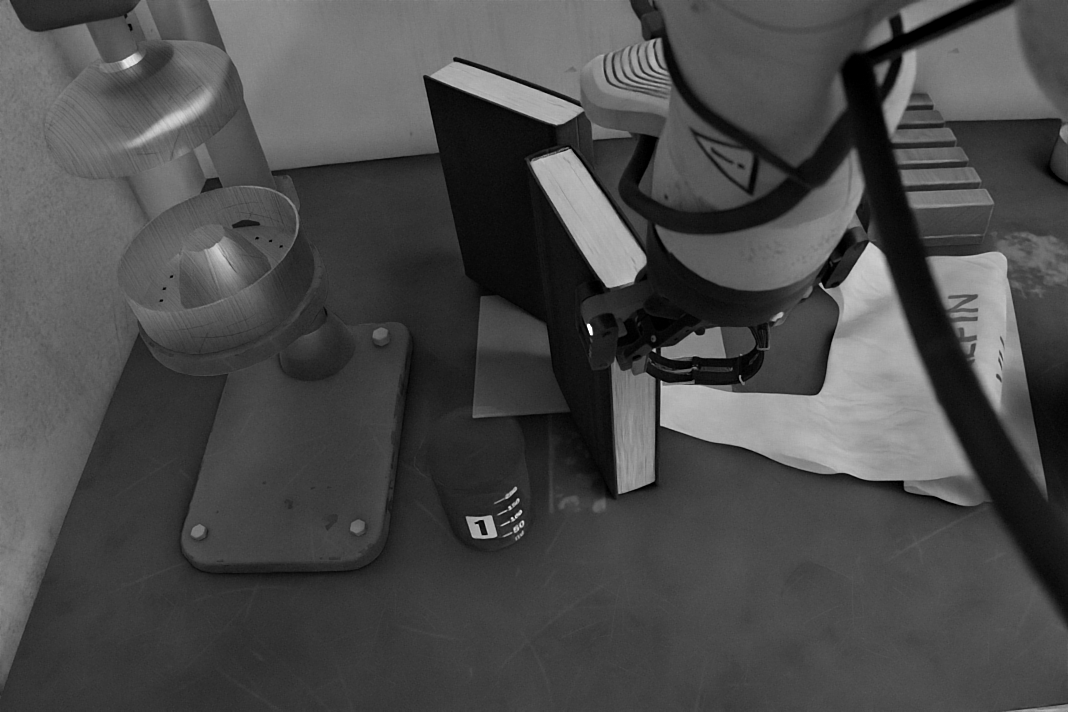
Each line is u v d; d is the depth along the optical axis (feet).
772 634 1.873
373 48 2.913
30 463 2.686
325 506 2.153
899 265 0.451
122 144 1.402
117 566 2.151
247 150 1.942
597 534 2.093
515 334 2.553
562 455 2.262
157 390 2.567
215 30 1.744
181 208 1.945
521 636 1.933
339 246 2.939
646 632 1.910
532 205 1.964
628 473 2.078
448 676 1.884
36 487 2.708
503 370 2.462
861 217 2.667
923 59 2.918
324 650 1.951
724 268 0.981
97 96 1.419
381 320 2.671
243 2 2.763
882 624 1.856
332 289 2.793
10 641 2.492
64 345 2.926
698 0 0.538
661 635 1.901
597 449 2.132
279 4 2.774
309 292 1.870
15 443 2.615
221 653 1.964
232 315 1.718
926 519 2.019
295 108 3.091
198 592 2.081
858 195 0.902
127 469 2.369
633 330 1.411
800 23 0.498
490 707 1.827
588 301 1.240
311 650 1.953
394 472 2.245
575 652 1.895
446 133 2.299
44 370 2.799
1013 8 2.747
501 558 2.074
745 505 2.104
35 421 2.730
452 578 2.050
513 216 2.330
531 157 1.902
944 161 2.686
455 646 1.931
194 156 3.324
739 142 0.711
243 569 2.085
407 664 1.911
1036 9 0.363
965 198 2.546
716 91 0.687
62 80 2.944
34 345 2.749
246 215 2.016
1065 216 2.703
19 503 2.610
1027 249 2.613
